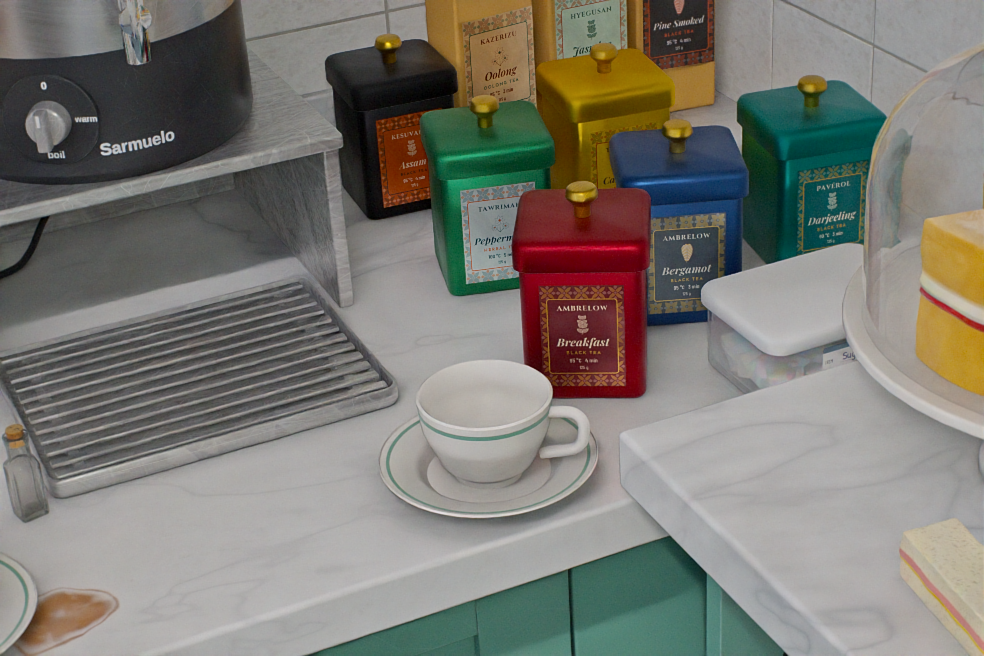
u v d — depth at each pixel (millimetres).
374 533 1169
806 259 1325
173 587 1131
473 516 1149
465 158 1381
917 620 936
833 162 1399
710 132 1384
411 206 1575
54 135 1265
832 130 1383
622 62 1521
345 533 1171
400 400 1310
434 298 1443
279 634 1111
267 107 1409
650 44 1698
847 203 1419
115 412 1292
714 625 1191
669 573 1313
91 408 1301
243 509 1201
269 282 1483
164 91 1289
